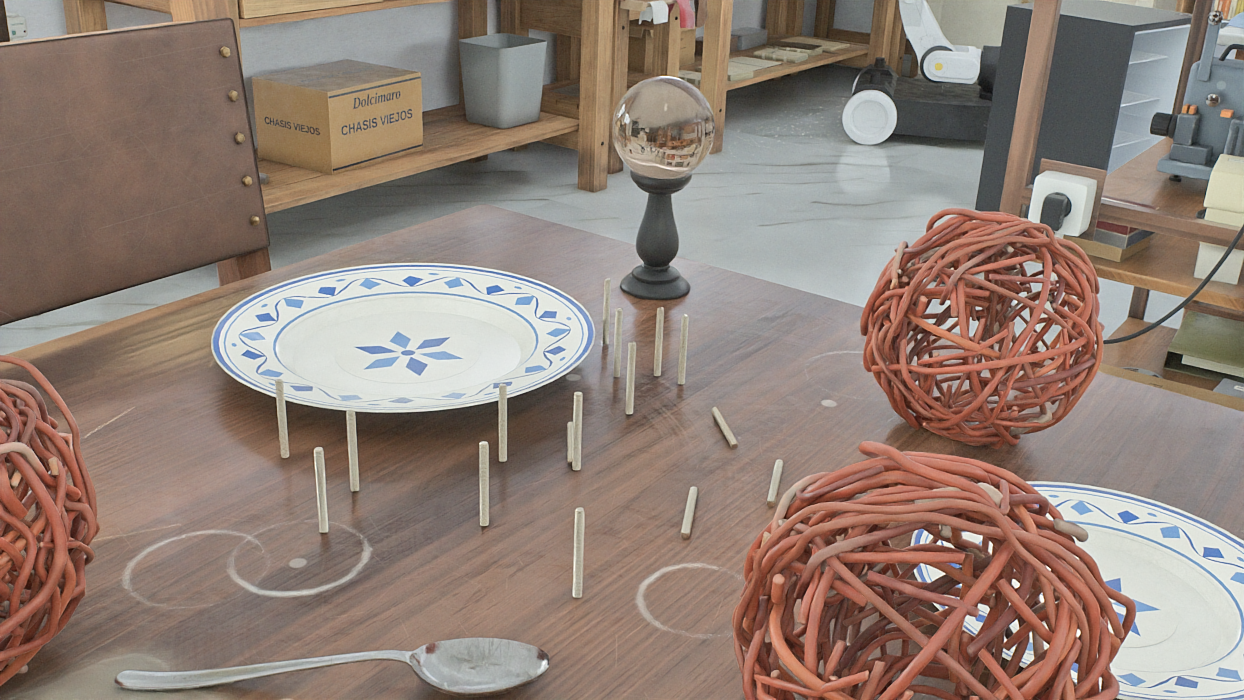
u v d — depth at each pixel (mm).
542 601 605
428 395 770
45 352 849
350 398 757
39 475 493
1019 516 438
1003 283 797
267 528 655
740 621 466
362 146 3308
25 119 997
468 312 925
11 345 2683
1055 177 1666
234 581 610
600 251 1088
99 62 1040
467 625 585
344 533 654
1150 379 1938
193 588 603
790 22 5740
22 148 999
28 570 481
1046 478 739
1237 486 739
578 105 4145
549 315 894
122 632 569
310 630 576
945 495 422
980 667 516
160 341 873
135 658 553
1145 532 658
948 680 561
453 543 649
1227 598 609
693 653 572
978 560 510
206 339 879
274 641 568
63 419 759
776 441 769
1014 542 414
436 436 758
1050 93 3556
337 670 551
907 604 524
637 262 1065
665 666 562
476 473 718
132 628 572
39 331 2758
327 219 3572
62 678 538
